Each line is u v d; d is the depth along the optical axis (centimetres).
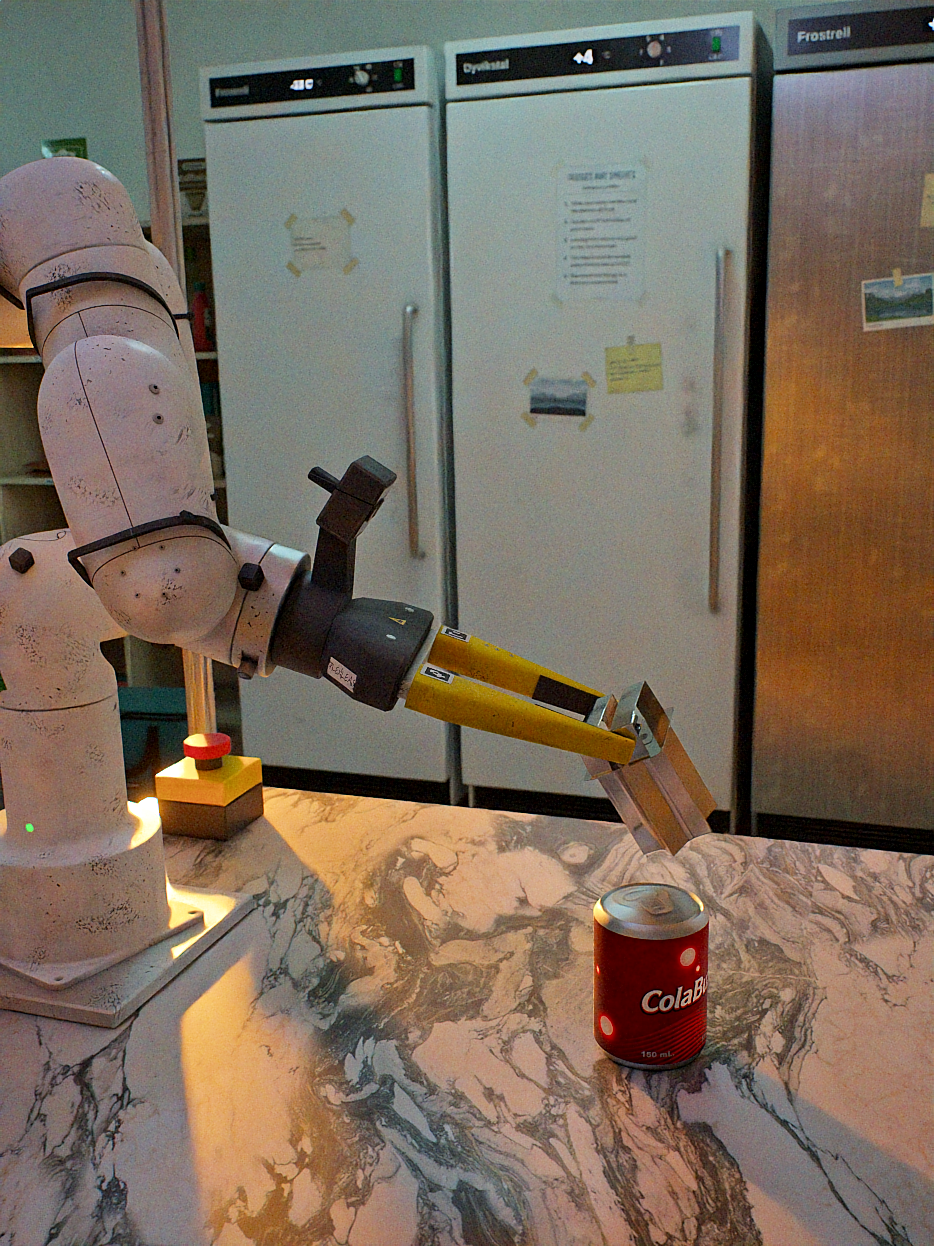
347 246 301.0
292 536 323.0
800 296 270.4
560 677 76.5
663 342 281.6
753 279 284.2
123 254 71.0
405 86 288.1
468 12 346.5
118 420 64.9
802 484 278.9
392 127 291.2
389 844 105.3
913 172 257.9
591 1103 68.6
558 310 287.8
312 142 298.2
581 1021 77.0
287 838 107.0
